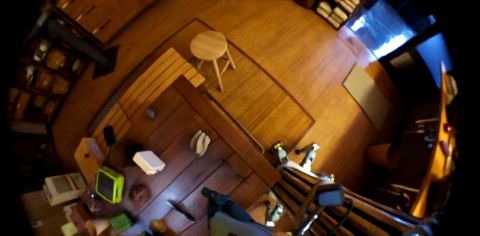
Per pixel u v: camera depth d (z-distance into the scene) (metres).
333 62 1.221
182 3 1.337
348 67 1.216
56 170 1.097
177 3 1.340
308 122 1.148
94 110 1.186
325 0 1.160
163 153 0.407
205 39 0.786
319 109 1.160
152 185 0.395
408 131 0.968
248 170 0.400
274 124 1.148
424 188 0.335
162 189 0.394
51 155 1.123
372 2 1.232
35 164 1.083
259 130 1.143
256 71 1.206
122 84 1.213
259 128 1.145
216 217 0.147
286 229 1.036
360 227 0.188
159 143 0.411
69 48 0.896
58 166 1.105
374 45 1.269
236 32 1.261
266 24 1.275
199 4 1.327
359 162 1.094
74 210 0.321
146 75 0.759
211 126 0.416
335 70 1.209
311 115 1.154
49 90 0.962
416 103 0.990
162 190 0.394
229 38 1.252
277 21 1.282
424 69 0.703
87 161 0.595
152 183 0.396
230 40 1.249
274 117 1.155
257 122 1.151
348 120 1.146
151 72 0.761
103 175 0.359
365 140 1.119
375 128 1.132
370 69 1.218
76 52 1.084
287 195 0.559
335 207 0.290
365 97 1.166
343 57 1.231
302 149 1.018
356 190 1.060
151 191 0.393
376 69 1.220
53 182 0.701
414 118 0.950
